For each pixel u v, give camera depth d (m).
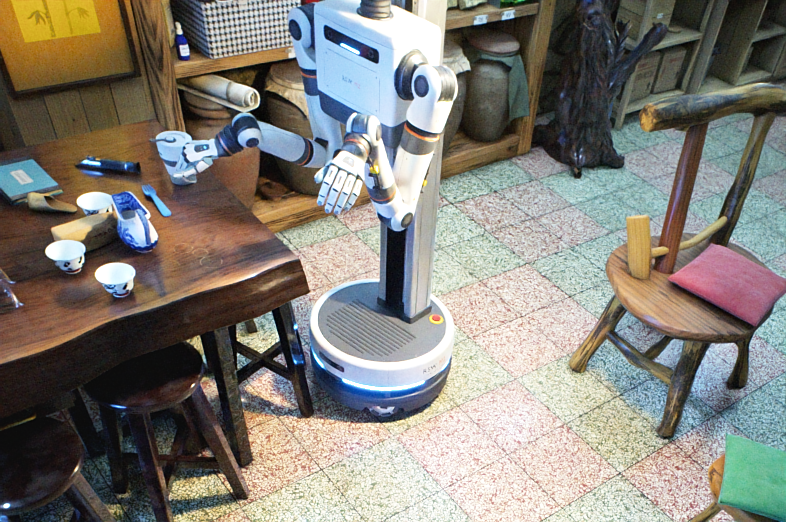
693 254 2.720
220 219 1.929
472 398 2.736
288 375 2.449
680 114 2.207
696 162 2.399
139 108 2.516
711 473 2.114
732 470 2.062
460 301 3.113
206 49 2.561
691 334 2.408
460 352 2.897
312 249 3.204
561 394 2.821
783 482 2.039
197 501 2.261
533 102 3.857
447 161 3.694
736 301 2.452
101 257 1.757
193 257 1.808
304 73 1.956
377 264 3.201
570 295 3.256
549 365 2.923
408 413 2.637
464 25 3.250
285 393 2.615
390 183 1.813
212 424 2.019
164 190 1.979
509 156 4.011
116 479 2.181
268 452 2.428
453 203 3.624
